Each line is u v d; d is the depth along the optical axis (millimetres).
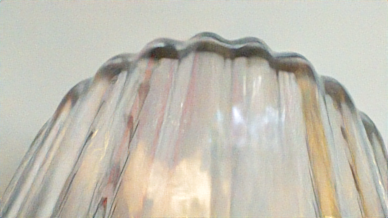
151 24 379
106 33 370
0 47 353
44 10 364
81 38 366
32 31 360
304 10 408
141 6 380
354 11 417
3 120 344
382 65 413
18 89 350
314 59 401
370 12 420
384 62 414
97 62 365
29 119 347
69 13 368
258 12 399
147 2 382
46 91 353
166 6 384
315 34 406
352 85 403
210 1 392
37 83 353
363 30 415
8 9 359
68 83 358
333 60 404
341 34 410
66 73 359
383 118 403
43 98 352
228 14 393
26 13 361
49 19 364
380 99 406
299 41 401
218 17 391
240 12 396
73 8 369
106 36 370
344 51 408
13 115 346
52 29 363
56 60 359
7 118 344
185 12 386
